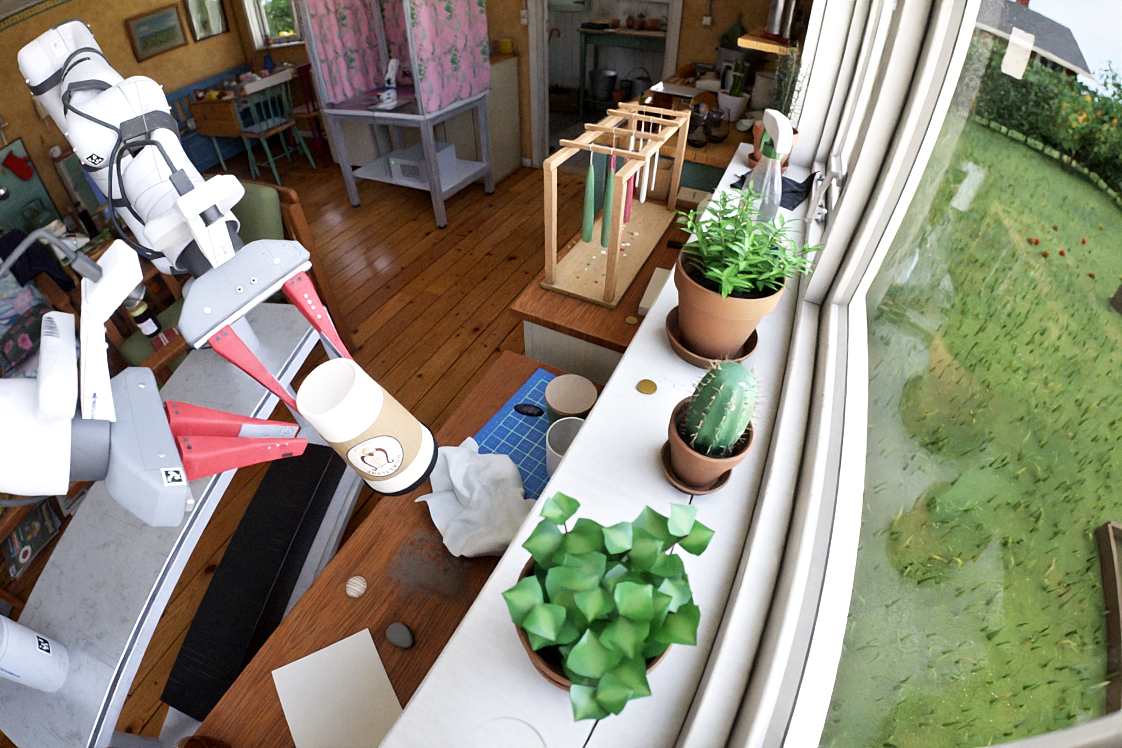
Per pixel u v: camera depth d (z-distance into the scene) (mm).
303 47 3543
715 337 524
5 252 1482
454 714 312
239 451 314
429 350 1997
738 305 467
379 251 2594
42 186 2687
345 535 1402
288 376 943
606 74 4075
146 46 2983
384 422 416
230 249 359
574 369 968
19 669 374
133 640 524
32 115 2367
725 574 385
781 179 939
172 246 341
